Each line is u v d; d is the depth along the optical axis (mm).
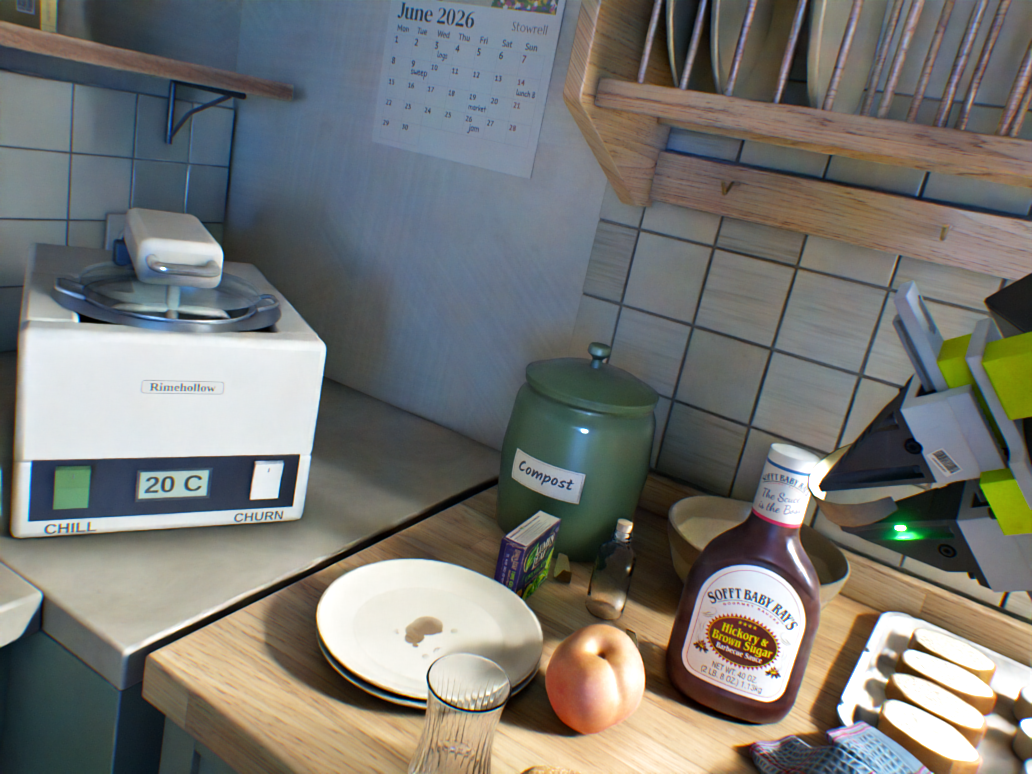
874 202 906
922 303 385
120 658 672
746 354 1022
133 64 1049
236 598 763
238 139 1460
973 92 825
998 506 373
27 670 752
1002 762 739
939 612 927
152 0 1279
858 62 895
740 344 1025
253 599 781
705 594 707
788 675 696
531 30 1126
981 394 374
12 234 1187
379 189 1308
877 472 420
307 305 1426
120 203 1309
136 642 680
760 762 652
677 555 865
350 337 1383
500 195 1192
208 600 750
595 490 890
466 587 797
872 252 933
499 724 654
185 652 664
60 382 737
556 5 1102
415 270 1292
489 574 866
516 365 1216
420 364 1311
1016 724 798
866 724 720
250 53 1416
